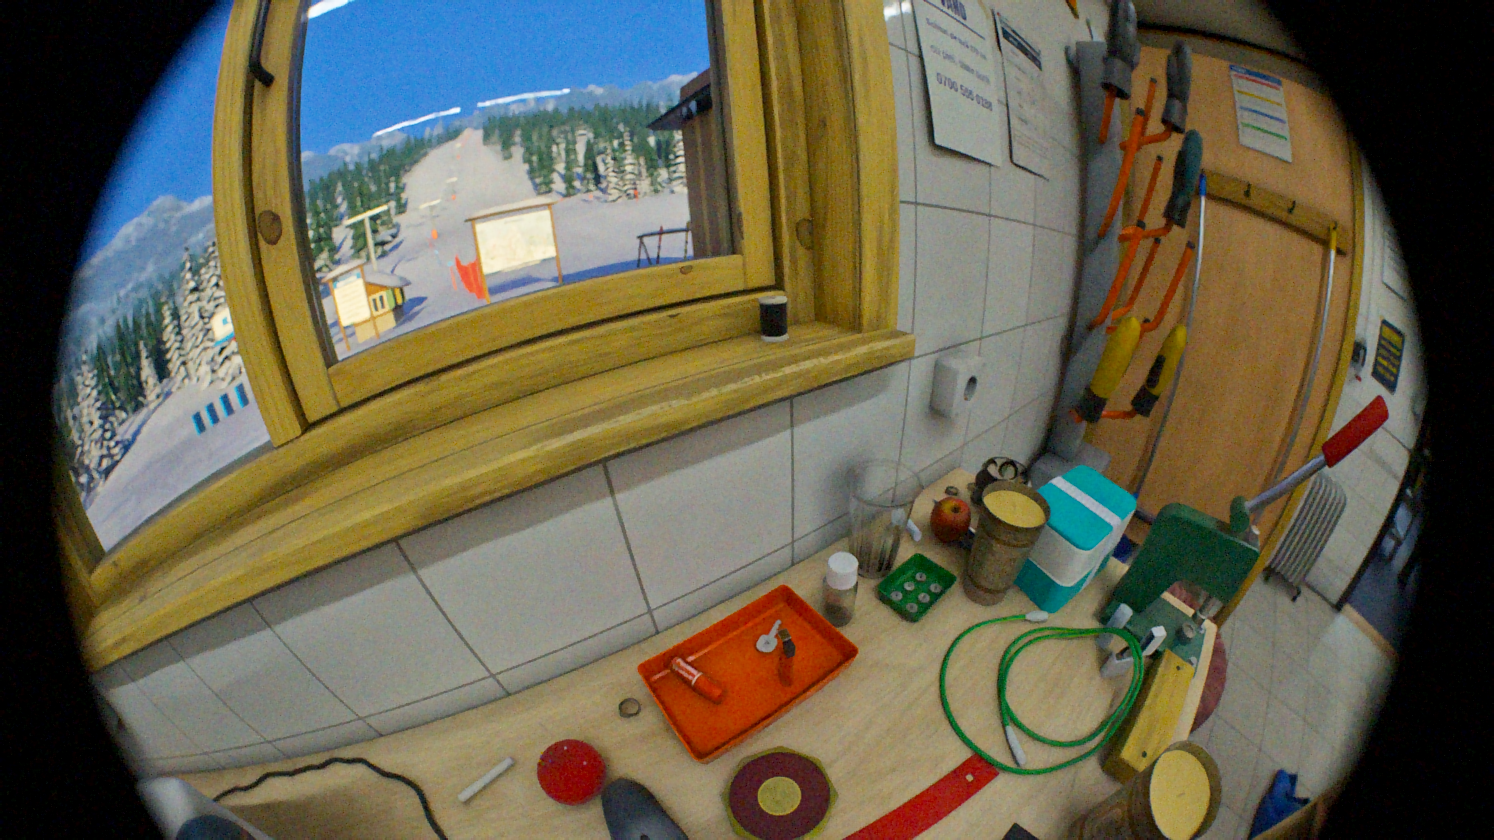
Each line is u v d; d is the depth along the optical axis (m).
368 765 0.263
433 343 0.305
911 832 0.246
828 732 0.350
